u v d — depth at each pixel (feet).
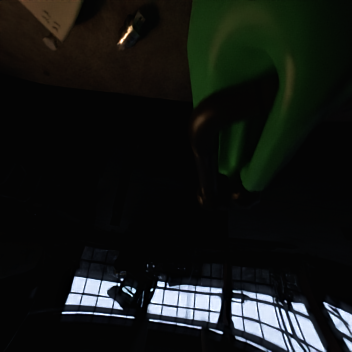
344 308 48.232
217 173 0.733
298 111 0.322
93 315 43.785
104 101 3.929
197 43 0.465
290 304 44.769
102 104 3.852
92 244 49.928
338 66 0.285
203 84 0.539
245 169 0.712
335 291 49.102
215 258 50.140
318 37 0.281
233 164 0.890
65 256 19.669
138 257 30.138
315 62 0.286
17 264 10.964
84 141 3.417
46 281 16.658
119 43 1.001
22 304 12.515
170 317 40.672
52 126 2.970
